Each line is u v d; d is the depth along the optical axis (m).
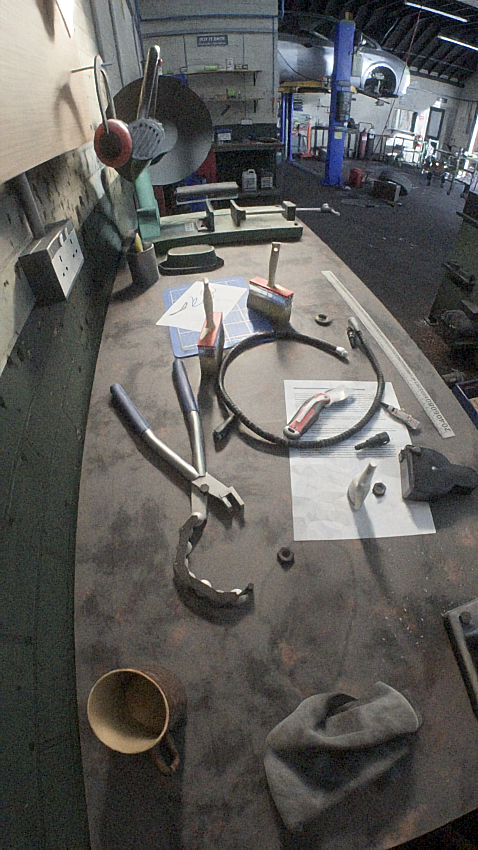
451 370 1.752
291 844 0.193
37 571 0.320
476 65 5.039
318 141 7.406
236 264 0.904
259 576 0.390
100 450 0.516
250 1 2.211
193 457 0.485
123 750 0.202
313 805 0.205
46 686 0.261
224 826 0.208
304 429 0.507
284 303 0.656
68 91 0.360
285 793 0.221
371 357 0.616
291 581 0.384
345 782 0.216
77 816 0.203
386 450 0.496
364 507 0.439
